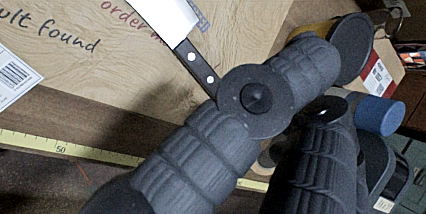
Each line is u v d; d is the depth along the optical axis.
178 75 0.253
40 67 0.194
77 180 1.074
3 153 0.902
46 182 1.014
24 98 0.197
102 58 0.213
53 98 0.207
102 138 0.240
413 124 1.316
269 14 0.278
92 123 0.230
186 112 0.274
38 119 0.208
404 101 1.396
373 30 0.252
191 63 0.238
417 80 1.374
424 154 1.163
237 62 0.282
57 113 0.213
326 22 0.254
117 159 0.256
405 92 1.408
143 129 0.257
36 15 0.181
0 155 0.899
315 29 0.258
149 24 0.216
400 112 0.237
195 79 0.264
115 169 1.141
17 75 0.189
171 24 0.223
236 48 0.274
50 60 0.196
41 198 1.029
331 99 0.054
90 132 0.232
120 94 0.232
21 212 1.011
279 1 0.278
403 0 0.291
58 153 0.226
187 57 0.234
